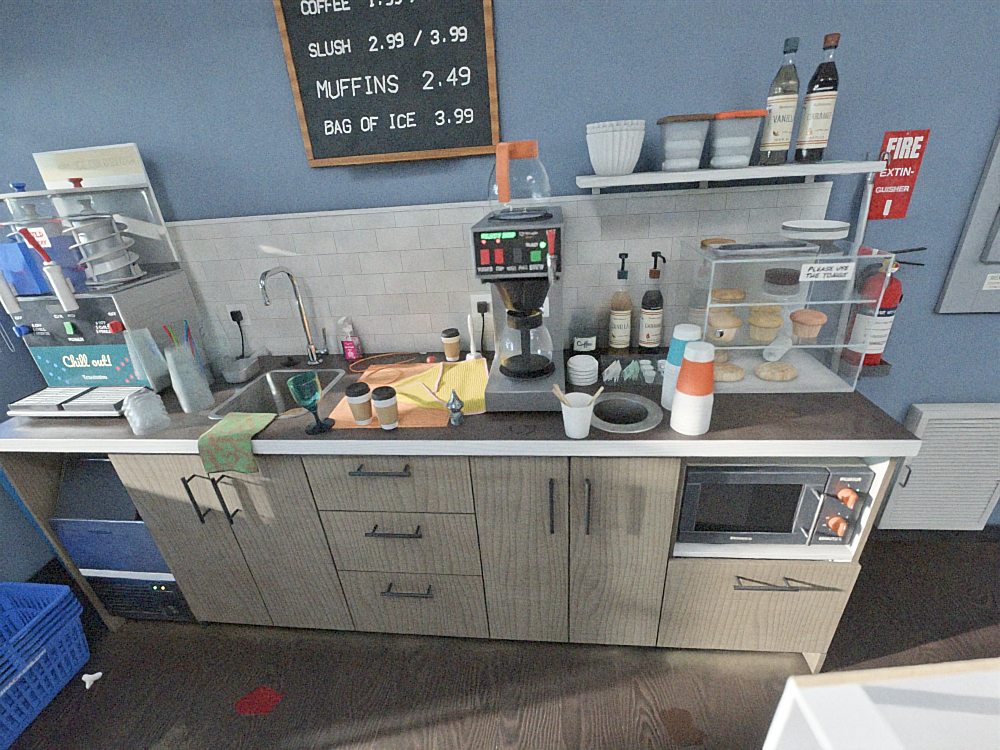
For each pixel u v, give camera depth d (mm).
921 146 1274
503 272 1069
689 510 1238
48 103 1456
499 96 1328
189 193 1542
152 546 1486
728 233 1418
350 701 1445
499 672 1501
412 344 1696
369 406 1211
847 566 1222
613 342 1520
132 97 1424
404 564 1387
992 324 1469
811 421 1113
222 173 1502
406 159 1360
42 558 1930
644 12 1208
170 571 1534
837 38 1084
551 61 1278
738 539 1266
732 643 1401
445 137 1375
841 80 1228
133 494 1373
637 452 1098
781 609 1316
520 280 1118
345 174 1466
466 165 1420
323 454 1228
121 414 1343
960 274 1396
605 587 1346
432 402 1289
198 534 1423
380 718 1394
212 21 1313
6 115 1485
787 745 708
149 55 1367
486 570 1363
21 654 1387
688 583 1306
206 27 1321
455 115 1346
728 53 1228
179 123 1446
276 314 1697
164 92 1409
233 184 1515
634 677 1458
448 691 1456
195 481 1322
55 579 1968
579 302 1563
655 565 1287
